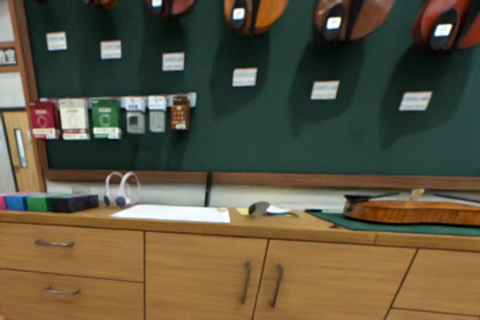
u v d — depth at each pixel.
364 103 0.867
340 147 0.930
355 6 0.705
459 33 0.693
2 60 5.098
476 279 0.637
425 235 0.620
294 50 0.848
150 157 1.075
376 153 0.916
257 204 0.784
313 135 0.932
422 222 0.740
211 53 0.895
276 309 0.779
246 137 0.976
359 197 0.792
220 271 0.765
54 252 0.857
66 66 1.000
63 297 0.930
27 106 1.100
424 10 0.703
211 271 0.771
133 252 0.798
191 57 0.910
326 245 0.675
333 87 0.864
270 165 0.998
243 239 0.713
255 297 0.777
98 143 1.094
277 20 0.784
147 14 0.886
